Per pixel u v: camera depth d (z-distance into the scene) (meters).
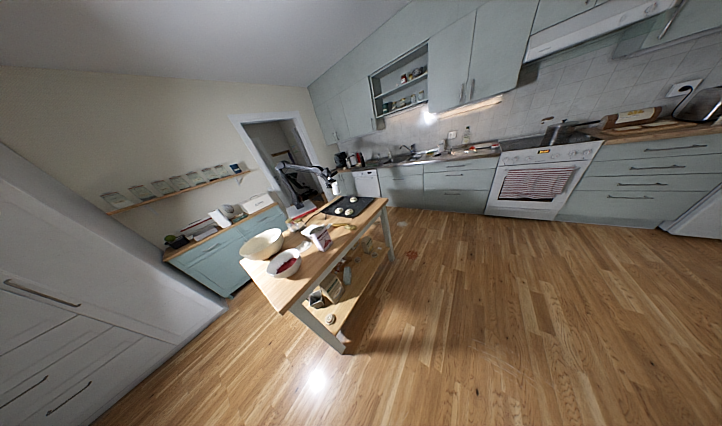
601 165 1.189
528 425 0.670
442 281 1.340
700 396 0.629
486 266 1.355
